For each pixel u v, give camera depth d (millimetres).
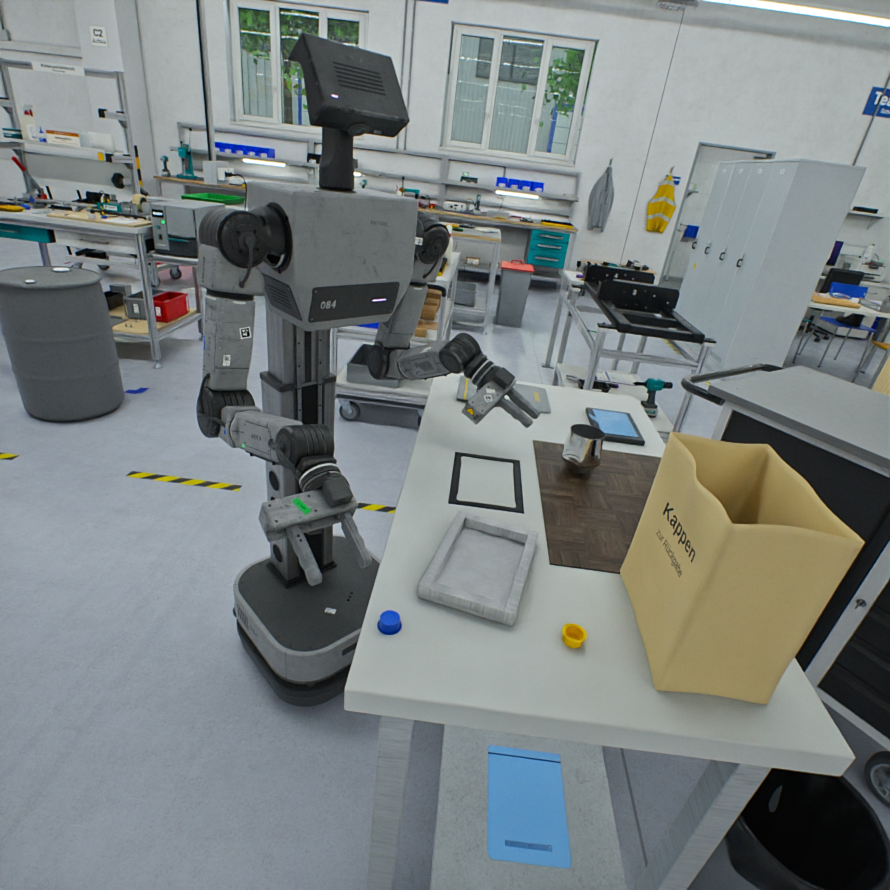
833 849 1144
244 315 982
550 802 1205
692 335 2701
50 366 2638
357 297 1117
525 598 782
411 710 625
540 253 6828
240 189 6723
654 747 625
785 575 581
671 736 614
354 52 946
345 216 1017
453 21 6387
